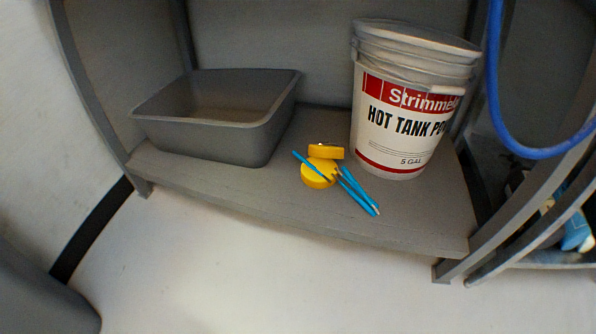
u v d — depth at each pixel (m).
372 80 0.418
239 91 0.821
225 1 0.689
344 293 0.515
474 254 0.365
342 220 0.476
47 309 0.222
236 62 0.878
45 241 0.397
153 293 0.502
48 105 0.382
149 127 0.598
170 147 0.653
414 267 0.545
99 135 0.604
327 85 0.832
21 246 0.299
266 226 0.684
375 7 0.570
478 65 0.550
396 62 0.350
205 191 0.553
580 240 0.231
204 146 0.589
